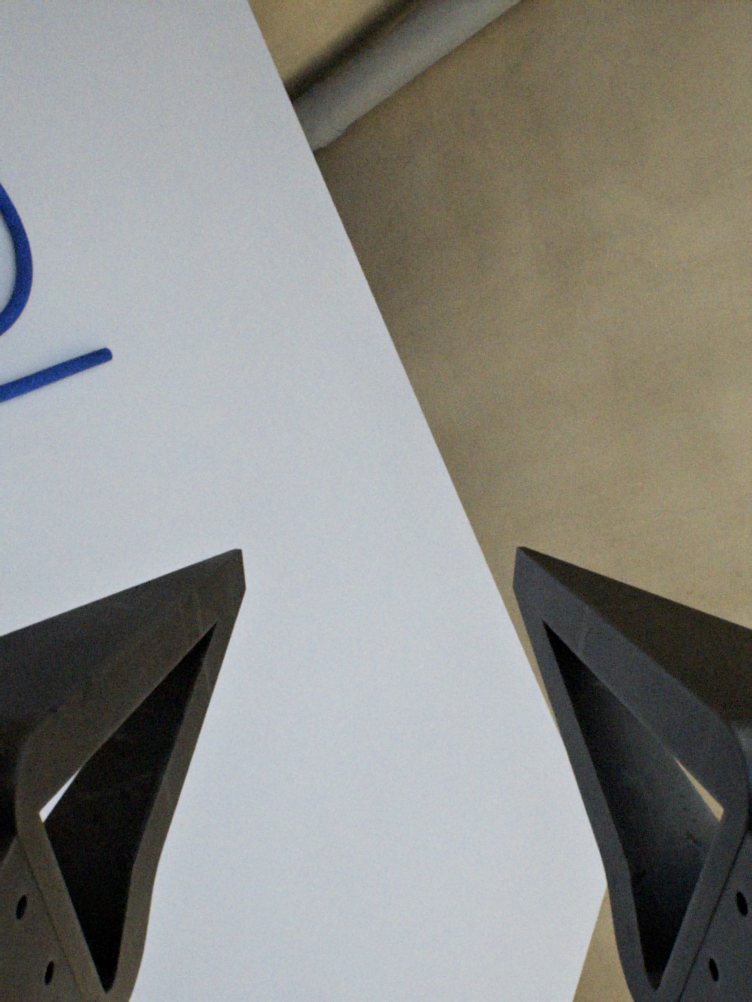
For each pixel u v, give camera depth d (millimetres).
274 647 621
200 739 540
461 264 1501
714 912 76
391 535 799
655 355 1371
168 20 719
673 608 104
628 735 112
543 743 952
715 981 76
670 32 1193
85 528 509
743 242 1240
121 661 90
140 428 568
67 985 81
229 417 648
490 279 1481
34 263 530
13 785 69
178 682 120
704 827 101
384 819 676
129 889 97
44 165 559
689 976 82
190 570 127
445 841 739
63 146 578
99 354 542
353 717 677
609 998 1980
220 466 624
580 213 1354
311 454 725
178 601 110
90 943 95
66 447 513
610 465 1485
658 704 86
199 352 639
